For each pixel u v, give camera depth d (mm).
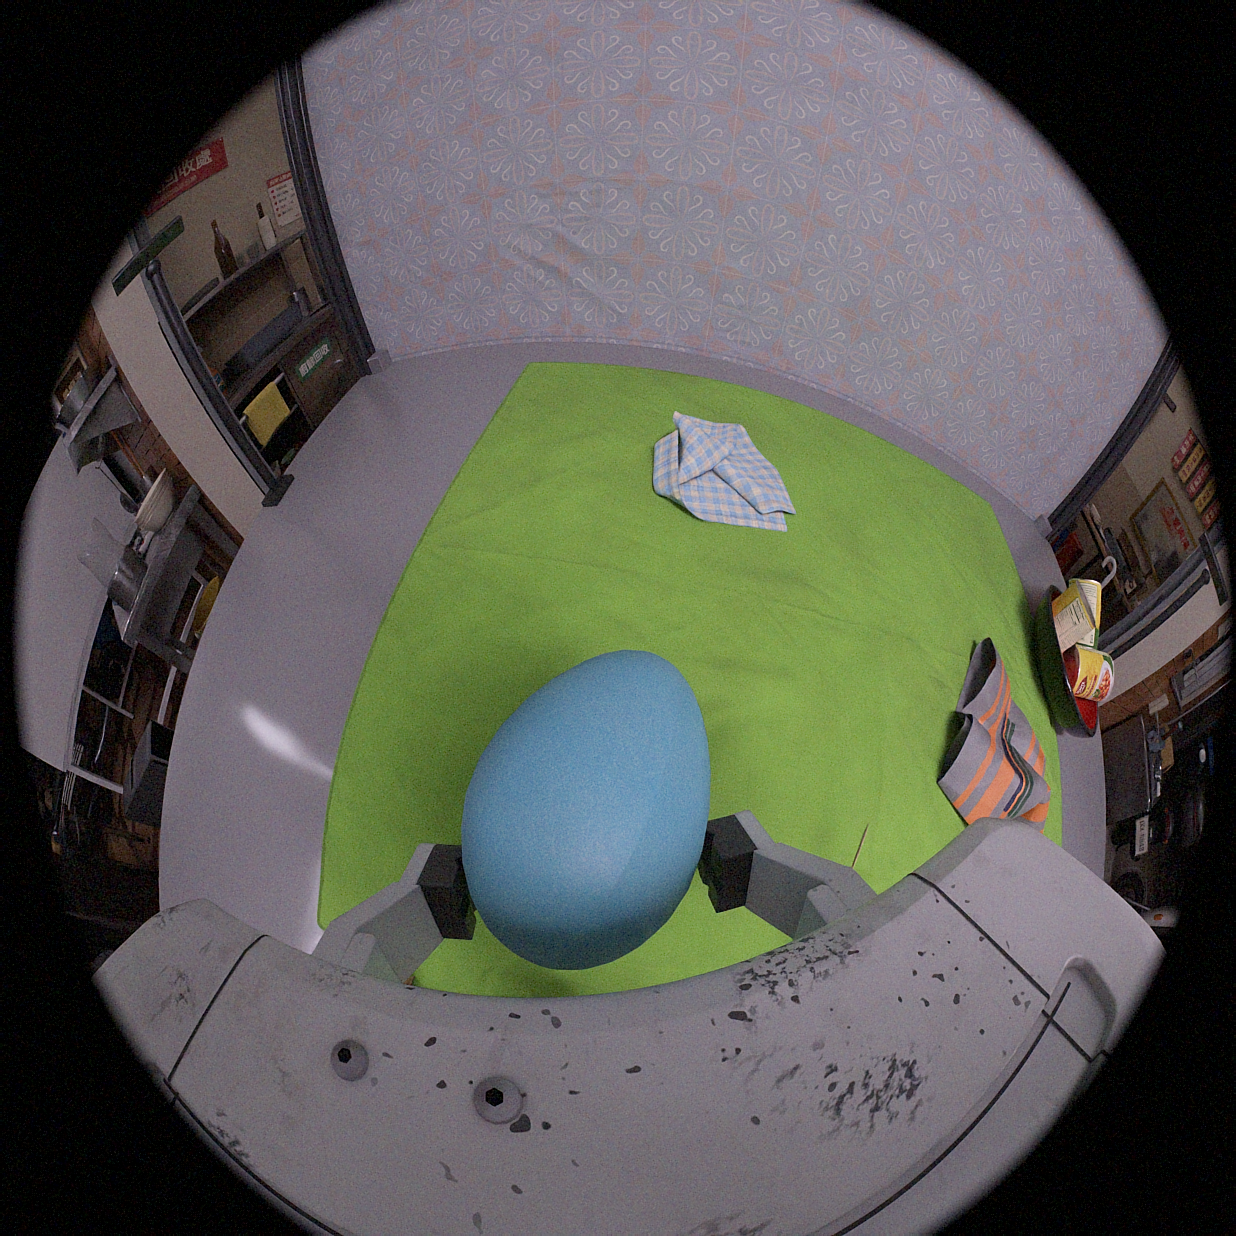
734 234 308
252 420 548
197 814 183
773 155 184
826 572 322
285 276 609
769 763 251
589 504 346
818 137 134
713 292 397
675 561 320
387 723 255
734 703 269
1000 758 194
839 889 52
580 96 142
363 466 390
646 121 177
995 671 240
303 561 326
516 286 423
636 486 357
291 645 281
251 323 573
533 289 428
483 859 56
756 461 373
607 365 469
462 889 68
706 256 349
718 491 356
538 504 346
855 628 294
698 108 147
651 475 365
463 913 65
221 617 294
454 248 349
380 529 340
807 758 251
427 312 452
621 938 54
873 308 322
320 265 277
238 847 185
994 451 389
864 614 303
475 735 256
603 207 303
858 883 51
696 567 317
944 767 239
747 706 268
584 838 54
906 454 432
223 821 191
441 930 63
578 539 328
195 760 209
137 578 249
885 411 461
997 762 194
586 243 356
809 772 247
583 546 325
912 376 381
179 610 1141
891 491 385
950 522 376
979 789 202
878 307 317
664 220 311
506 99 133
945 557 345
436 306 443
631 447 384
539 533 331
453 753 250
